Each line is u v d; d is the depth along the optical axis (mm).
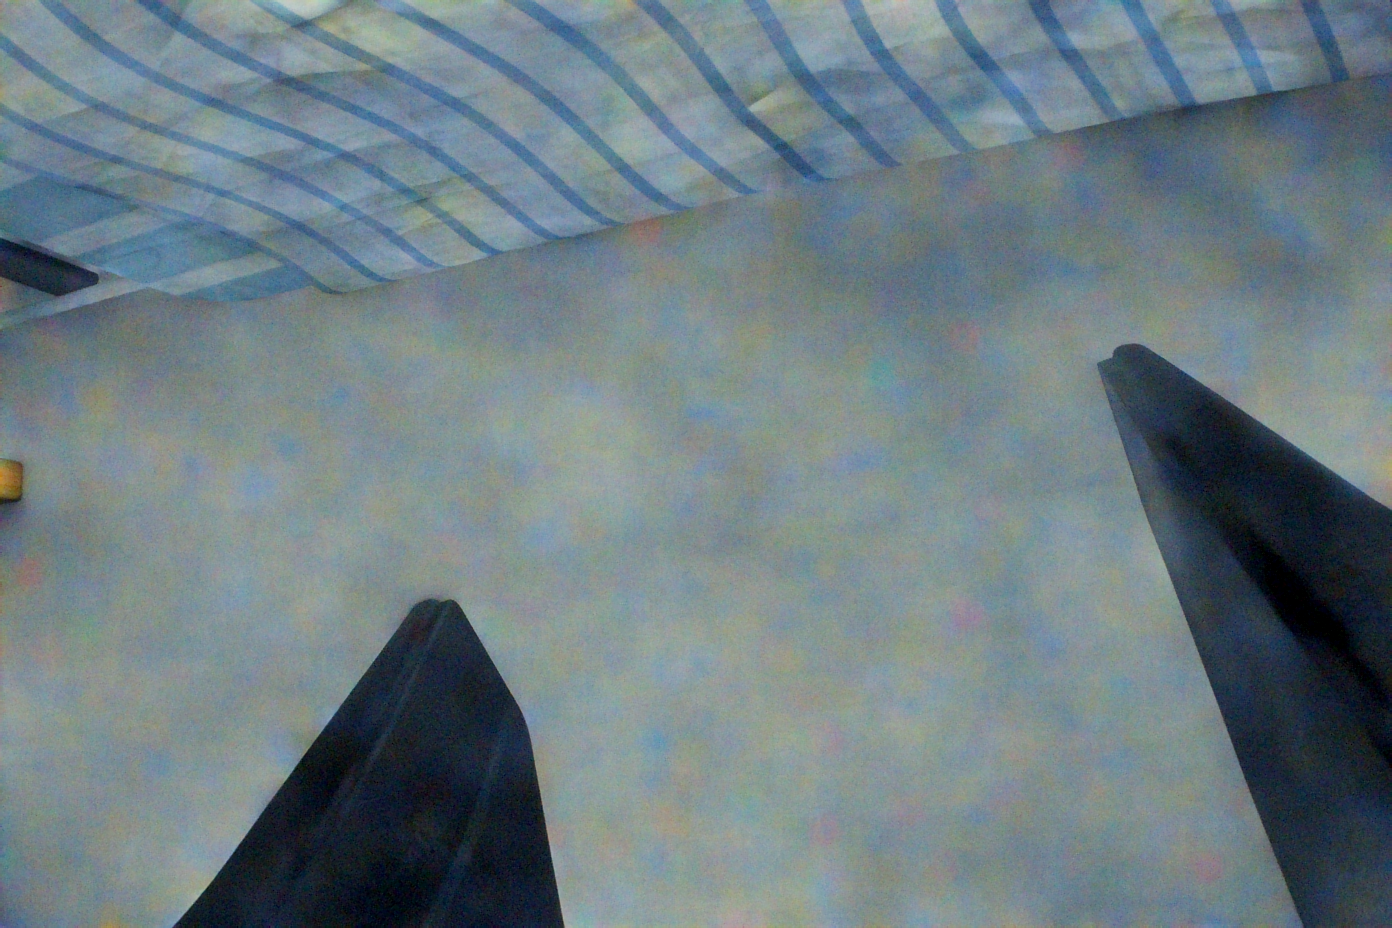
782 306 459
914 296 441
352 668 501
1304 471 54
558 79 320
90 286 478
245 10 274
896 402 437
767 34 306
